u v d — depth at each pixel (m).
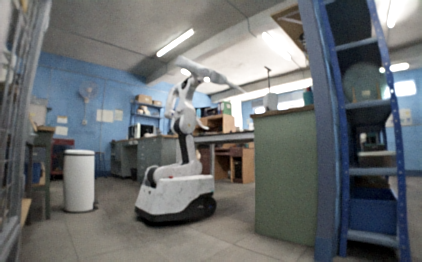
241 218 1.612
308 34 0.970
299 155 1.130
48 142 1.350
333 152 0.868
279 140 1.232
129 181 3.693
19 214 0.331
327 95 0.894
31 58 0.351
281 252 0.978
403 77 4.277
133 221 1.478
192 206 1.511
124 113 4.834
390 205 0.765
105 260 0.847
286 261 0.877
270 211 1.228
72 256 0.835
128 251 0.975
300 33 1.485
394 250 0.829
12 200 0.313
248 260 0.918
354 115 1.192
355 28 1.204
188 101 1.855
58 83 3.656
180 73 5.228
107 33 3.152
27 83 0.345
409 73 4.180
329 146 0.873
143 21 2.934
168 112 1.969
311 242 1.014
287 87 6.226
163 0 2.481
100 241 1.055
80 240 1.027
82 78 4.066
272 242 1.116
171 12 2.764
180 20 2.980
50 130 1.364
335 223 0.879
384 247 0.865
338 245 0.903
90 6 2.394
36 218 1.274
